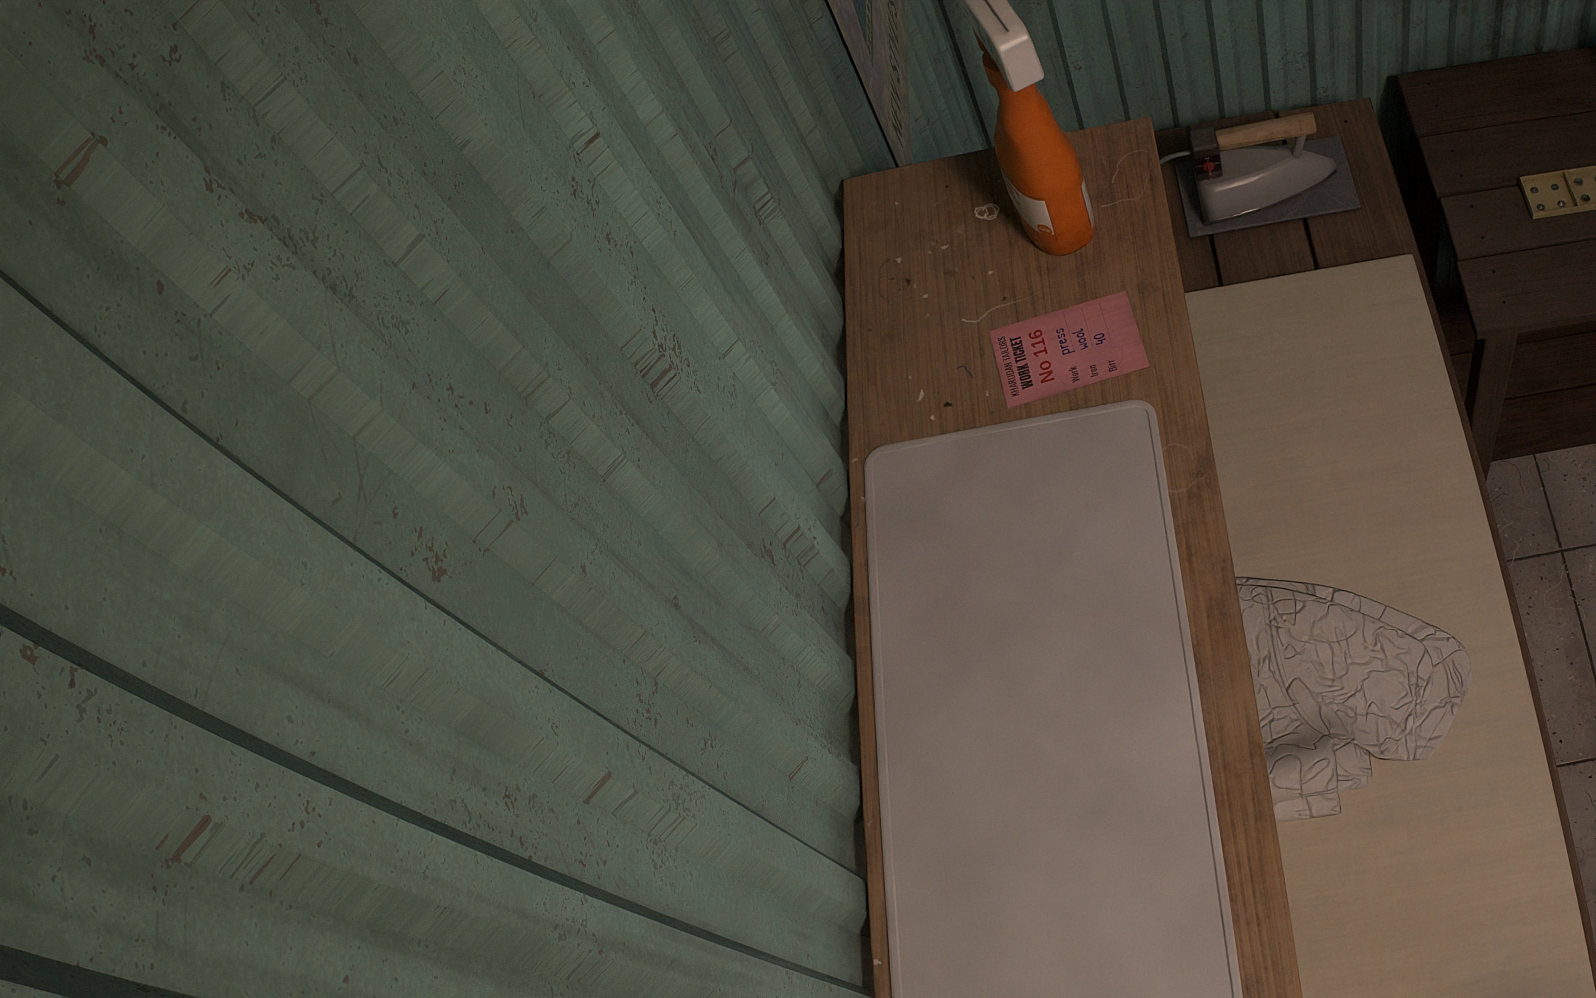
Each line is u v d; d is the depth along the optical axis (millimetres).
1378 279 1794
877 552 926
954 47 1926
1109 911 789
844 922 798
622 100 673
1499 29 1968
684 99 770
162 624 300
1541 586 2388
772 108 921
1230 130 1804
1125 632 867
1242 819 801
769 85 922
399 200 430
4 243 257
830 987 726
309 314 371
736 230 803
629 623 569
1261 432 1722
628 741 544
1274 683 1555
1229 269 1864
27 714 238
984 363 981
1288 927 766
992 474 937
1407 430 1686
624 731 549
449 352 470
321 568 360
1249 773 813
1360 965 1408
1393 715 1519
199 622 315
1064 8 1869
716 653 661
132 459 286
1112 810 816
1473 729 1502
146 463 291
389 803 382
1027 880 806
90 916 253
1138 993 763
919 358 994
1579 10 1947
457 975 400
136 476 287
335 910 347
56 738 246
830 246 1050
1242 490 1691
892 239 1050
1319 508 1661
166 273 318
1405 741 1507
